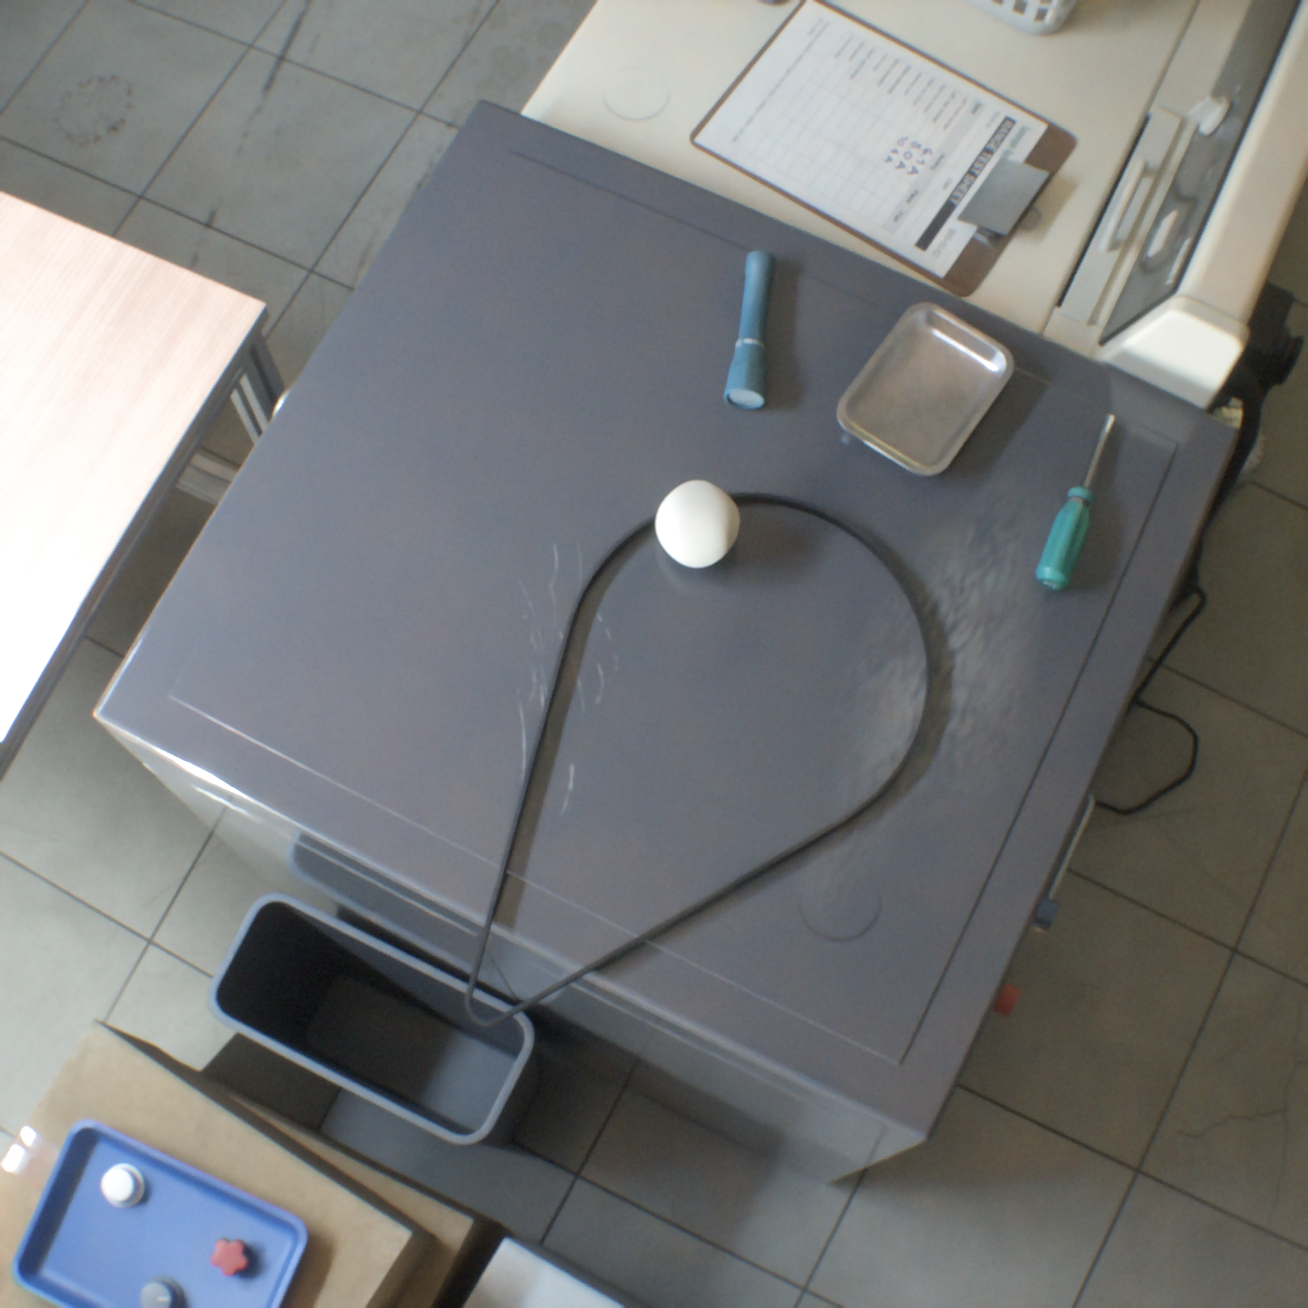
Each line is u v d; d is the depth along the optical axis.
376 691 1.501
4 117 2.866
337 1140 2.340
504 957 1.597
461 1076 2.359
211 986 1.968
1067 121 1.750
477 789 1.473
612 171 1.659
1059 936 2.409
